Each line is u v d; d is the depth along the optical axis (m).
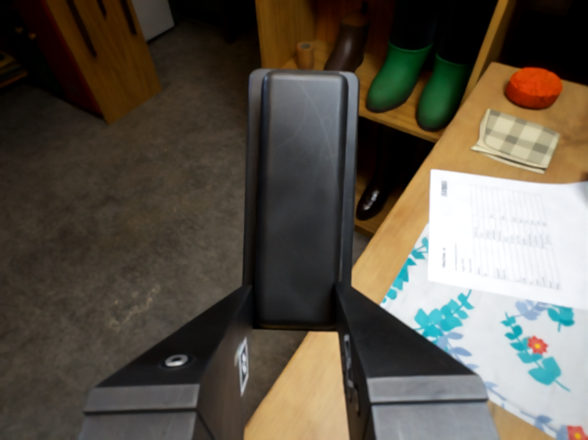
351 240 0.188
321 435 0.396
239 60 2.604
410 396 0.081
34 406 1.270
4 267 1.616
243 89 2.386
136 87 2.241
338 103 0.168
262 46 1.243
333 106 0.168
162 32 2.797
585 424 0.394
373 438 0.082
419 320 0.468
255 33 2.836
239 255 1.615
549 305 0.475
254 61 2.589
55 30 1.760
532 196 0.587
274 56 1.311
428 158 0.648
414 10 1.032
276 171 0.169
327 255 0.170
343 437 0.394
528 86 0.699
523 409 0.404
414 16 1.043
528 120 0.702
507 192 0.594
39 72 2.206
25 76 2.413
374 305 0.136
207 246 1.649
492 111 0.685
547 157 0.625
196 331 0.119
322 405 0.413
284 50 1.344
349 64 1.242
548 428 0.392
